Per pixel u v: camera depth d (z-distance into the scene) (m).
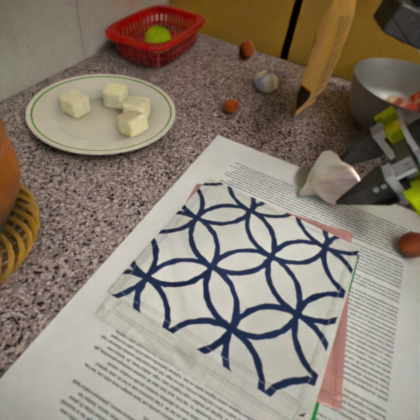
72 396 0.248
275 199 0.412
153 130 0.452
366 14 0.616
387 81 0.575
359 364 0.286
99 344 0.275
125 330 0.282
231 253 0.345
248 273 0.331
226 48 0.702
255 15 0.704
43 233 0.344
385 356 0.293
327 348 0.289
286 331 0.295
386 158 0.495
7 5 0.449
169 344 0.278
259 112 0.545
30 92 0.515
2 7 0.444
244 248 0.351
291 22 0.681
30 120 0.432
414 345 0.303
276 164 0.458
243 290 0.318
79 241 0.342
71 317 0.288
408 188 0.328
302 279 0.333
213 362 0.272
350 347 0.295
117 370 0.263
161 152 0.451
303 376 0.271
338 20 0.441
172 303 0.301
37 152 0.425
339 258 0.355
